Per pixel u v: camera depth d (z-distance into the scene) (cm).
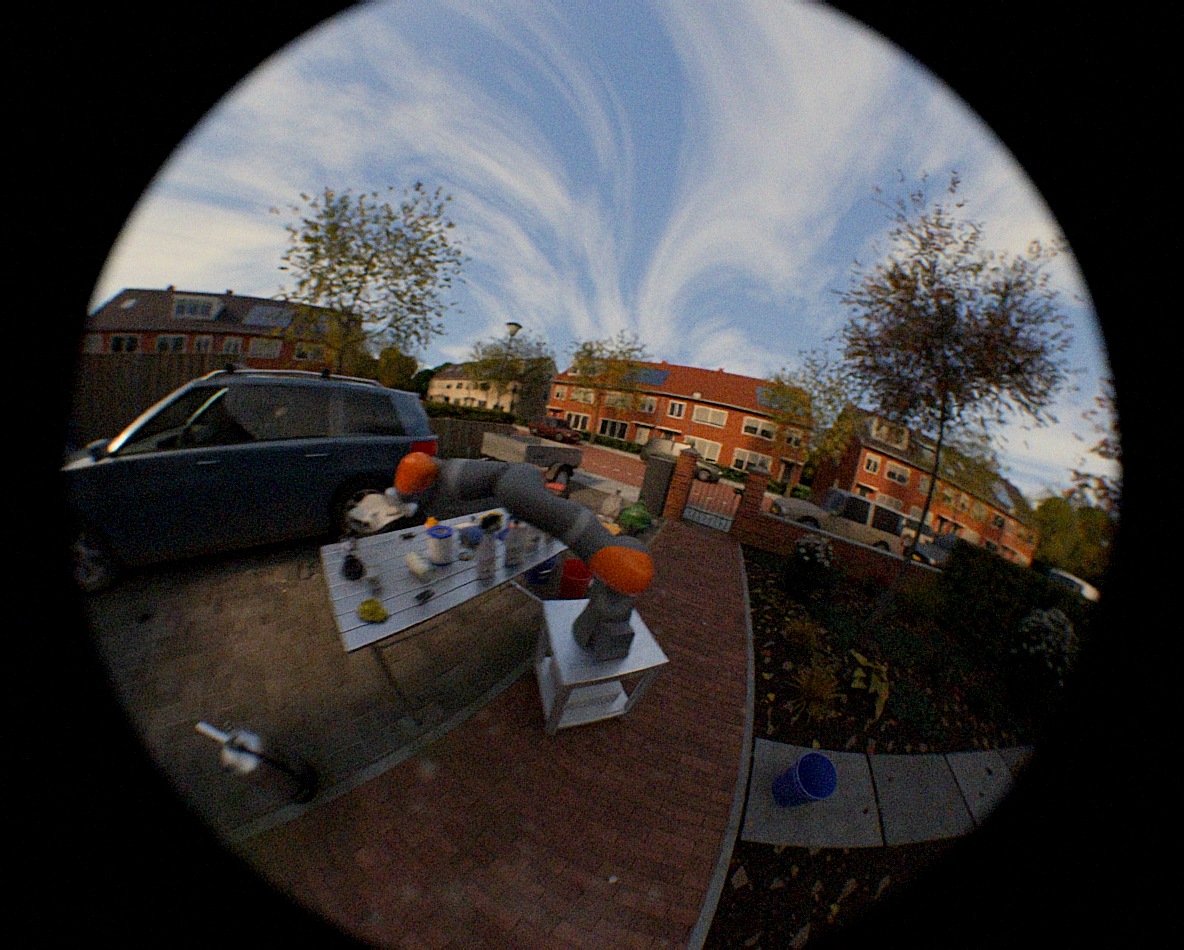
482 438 543.5
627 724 81.4
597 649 71.3
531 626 140.0
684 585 220.6
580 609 94.7
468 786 36.8
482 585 79.1
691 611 181.4
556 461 432.2
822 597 203.5
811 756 34.9
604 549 65.8
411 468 63.7
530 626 139.8
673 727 79.2
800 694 85.7
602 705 81.8
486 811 28.5
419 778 31.7
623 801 40.9
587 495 468.3
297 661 44.4
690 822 27.6
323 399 238.1
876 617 127.4
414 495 69.5
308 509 109.3
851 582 228.7
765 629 157.4
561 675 61.0
